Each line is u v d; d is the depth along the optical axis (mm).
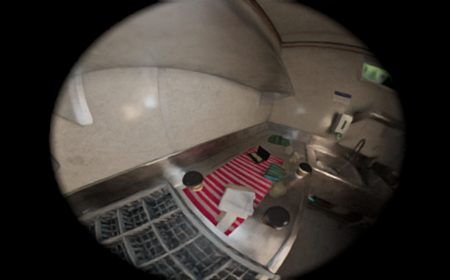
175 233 140
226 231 179
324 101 611
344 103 453
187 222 195
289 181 397
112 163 168
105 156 145
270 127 1207
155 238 102
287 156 631
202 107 380
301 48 434
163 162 326
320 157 750
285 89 423
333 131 603
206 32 59
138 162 253
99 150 125
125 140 195
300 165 401
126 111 168
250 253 98
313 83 603
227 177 429
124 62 75
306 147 777
